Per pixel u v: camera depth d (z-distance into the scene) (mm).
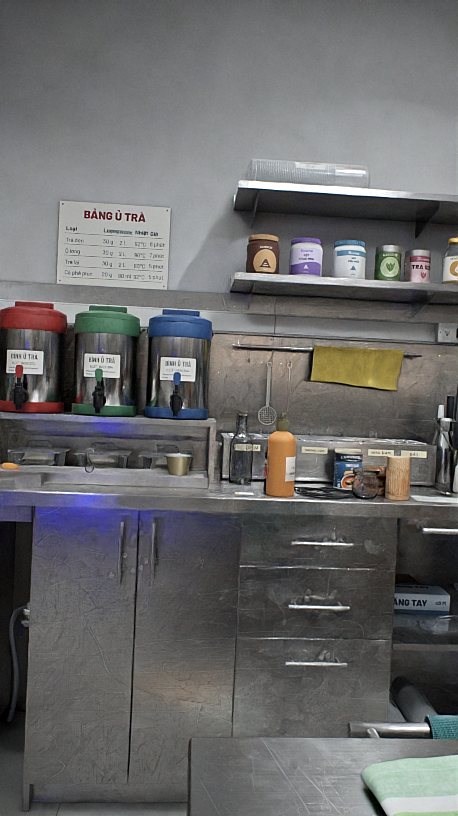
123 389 1962
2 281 2213
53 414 1923
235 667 1703
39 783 1676
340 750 524
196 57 2243
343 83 2281
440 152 2312
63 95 2216
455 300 2229
